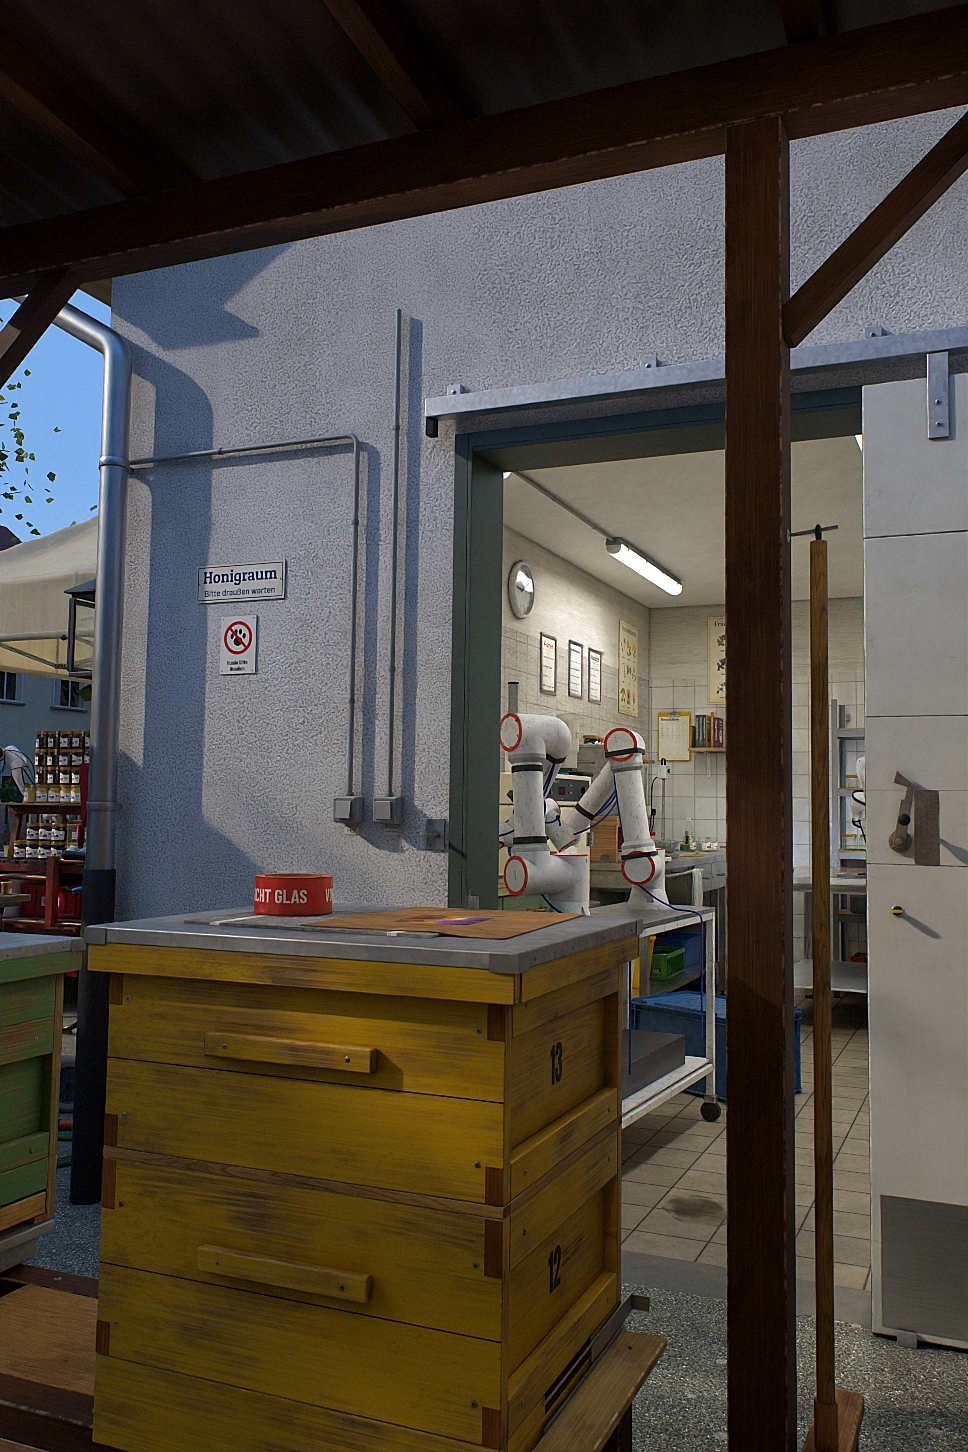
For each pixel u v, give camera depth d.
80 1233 3.126
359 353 3.330
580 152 1.839
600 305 3.057
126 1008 1.454
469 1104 1.270
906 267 2.766
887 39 1.668
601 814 5.993
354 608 3.249
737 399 1.714
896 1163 2.572
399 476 3.251
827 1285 1.607
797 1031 4.790
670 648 8.270
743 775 1.671
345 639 3.280
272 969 1.355
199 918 1.531
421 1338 1.272
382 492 3.268
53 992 2.000
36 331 2.312
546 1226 1.361
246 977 1.367
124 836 3.525
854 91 1.681
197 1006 1.414
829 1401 1.596
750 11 1.771
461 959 1.264
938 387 2.650
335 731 3.271
